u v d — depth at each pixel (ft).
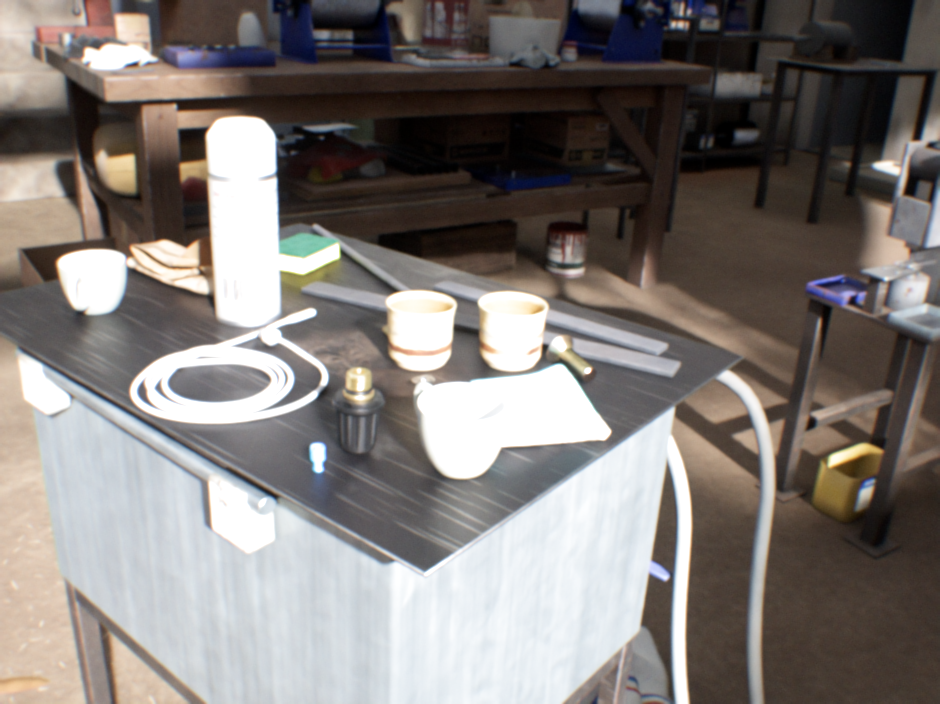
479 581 2.385
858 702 5.097
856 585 6.122
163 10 9.793
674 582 3.408
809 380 6.787
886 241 14.722
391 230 9.494
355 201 9.398
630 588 3.219
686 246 13.753
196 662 2.927
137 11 14.200
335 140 9.965
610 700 3.504
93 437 2.965
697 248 13.683
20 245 12.192
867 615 5.828
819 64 14.774
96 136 9.421
